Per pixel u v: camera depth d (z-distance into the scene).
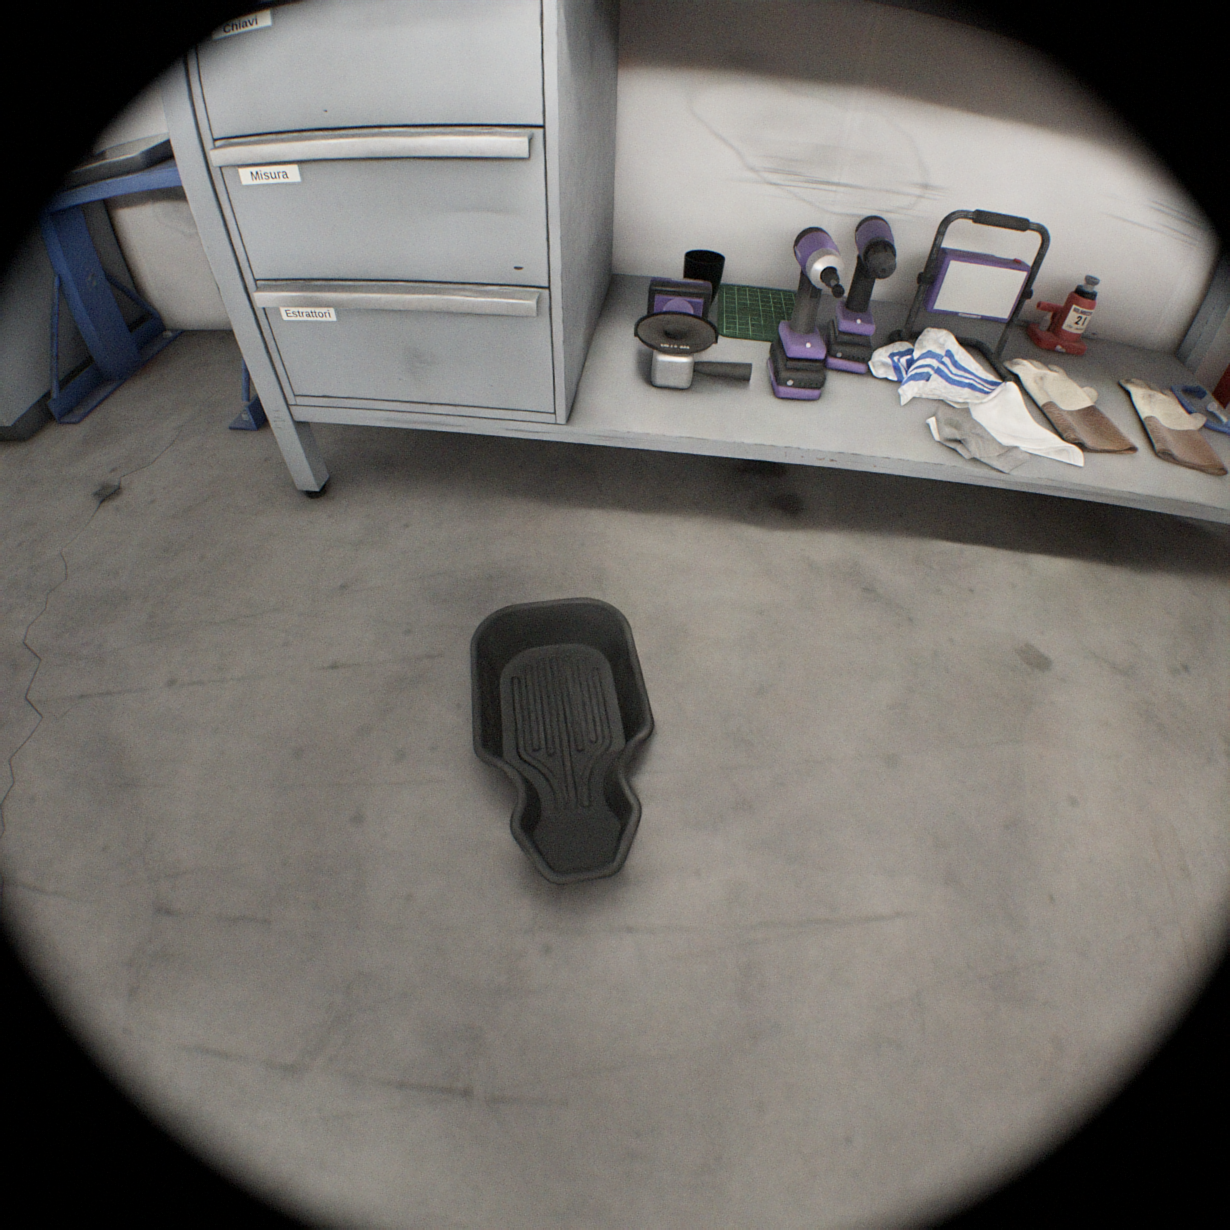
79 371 1.349
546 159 0.660
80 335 1.323
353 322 0.835
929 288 1.053
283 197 0.707
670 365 0.980
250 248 0.760
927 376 1.043
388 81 0.604
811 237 0.891
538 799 0.725
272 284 0.797
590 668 0.878
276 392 0.931
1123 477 0.921
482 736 0.722
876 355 1.106
